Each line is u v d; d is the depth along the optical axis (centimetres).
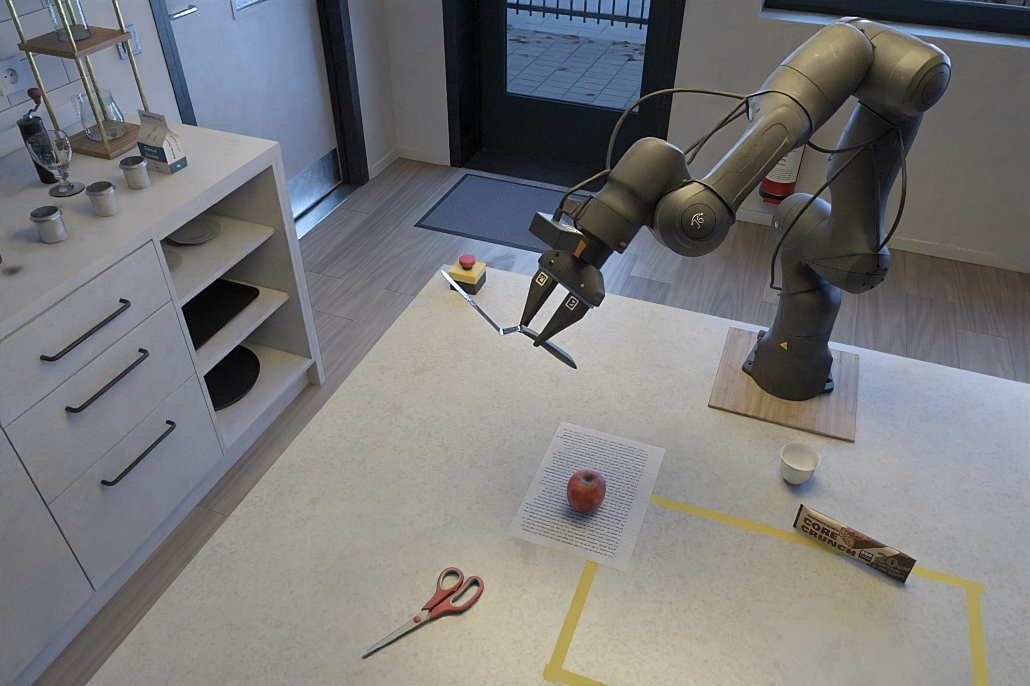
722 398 157.9
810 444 149.1
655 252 345.7
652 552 129.1
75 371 171.4
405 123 407.4
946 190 328.0
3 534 163.8
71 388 171.4
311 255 341.1
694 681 111.6
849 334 299.7
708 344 173.2
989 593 123.5
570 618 119.3
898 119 123.9
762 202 360.9
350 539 130.6
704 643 116.3
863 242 131.7
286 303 251.4
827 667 113.5
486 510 135.7
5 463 160.1
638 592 123.1
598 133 398.8
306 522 133.3
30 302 157.2
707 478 142.1
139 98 250.3
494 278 193.3
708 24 324.2
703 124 349.7
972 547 130.5
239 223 234.9
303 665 113.0
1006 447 148.9
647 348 171.9
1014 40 293.0
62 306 164.2
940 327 303.8
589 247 118.4
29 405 162.3
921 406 157.8
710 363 168.0
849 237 132.5
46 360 161.6
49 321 162.0
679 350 171.4
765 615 120.1
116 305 177.9
